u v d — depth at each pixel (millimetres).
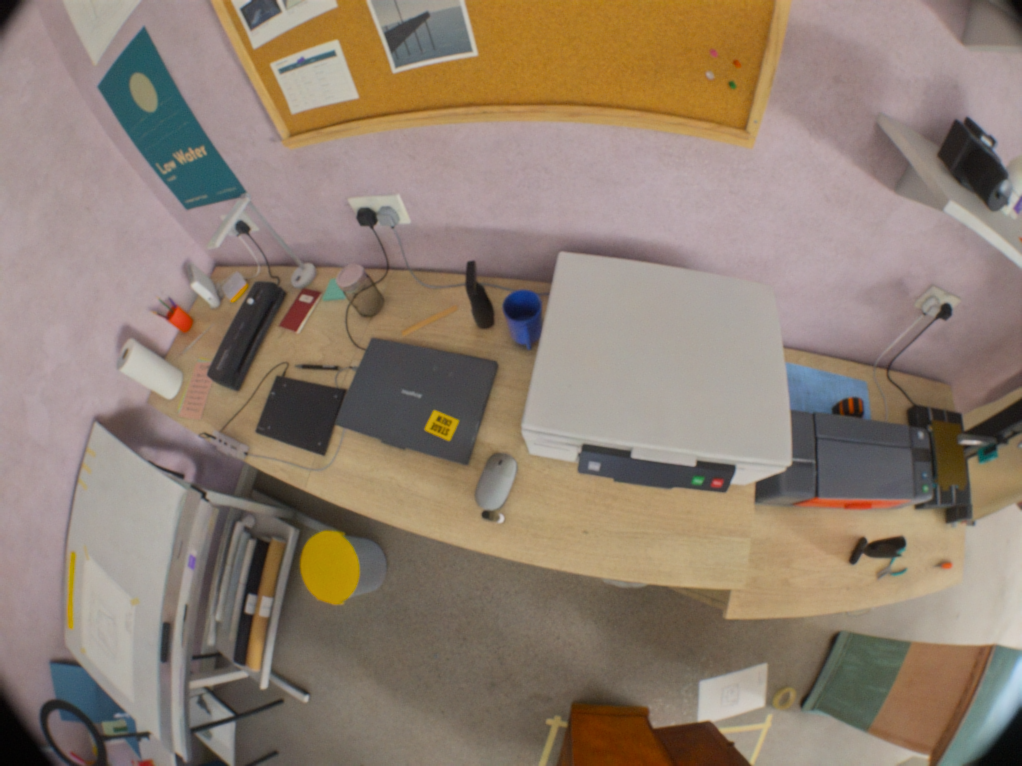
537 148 568
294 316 928
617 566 575
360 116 541
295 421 775
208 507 662
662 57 361
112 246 685
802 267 613
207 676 727
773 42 274
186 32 322
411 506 669
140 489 632
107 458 630
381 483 697
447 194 708
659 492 625
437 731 926
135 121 497
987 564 597
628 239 709
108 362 738
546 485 661
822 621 898
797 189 470
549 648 1071
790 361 821
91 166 503
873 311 621
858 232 477
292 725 906
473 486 676
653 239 690
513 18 357
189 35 331
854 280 576
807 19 227
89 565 470
